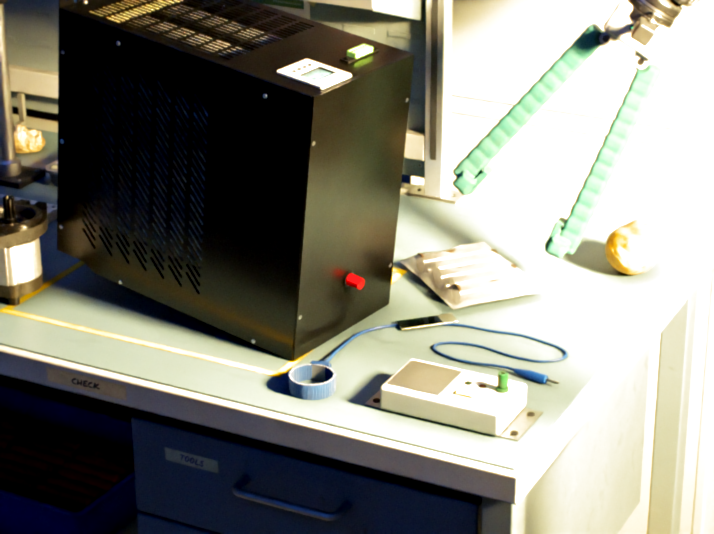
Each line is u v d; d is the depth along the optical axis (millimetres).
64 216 2389
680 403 2640
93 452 3058
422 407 2078
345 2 2484
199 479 2273
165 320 2339
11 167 2790
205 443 2247
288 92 2087
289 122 2101
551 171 2761
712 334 2733
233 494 2256
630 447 2618
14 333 2307
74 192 2362
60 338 2293
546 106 2726
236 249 2220
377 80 2168
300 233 2148
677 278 2448
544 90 2337
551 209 2687
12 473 2987
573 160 2737
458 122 2806
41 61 3012
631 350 2280
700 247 2551
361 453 2063
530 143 2761
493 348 2256
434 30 2625
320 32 2258
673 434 2664
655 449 2687
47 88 3000
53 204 2671
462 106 2793
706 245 2558
